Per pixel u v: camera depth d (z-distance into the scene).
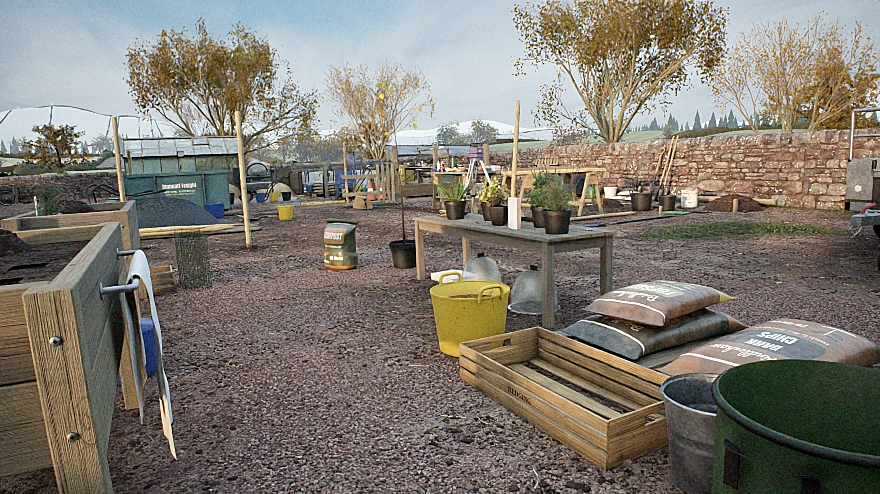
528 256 5.294
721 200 9.073
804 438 1.195
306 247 6.432
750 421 0.918
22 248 1.663
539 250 2.988
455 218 4.028
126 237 2.741
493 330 2.566
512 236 3.199
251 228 8.428
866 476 0.789
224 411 2.080
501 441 1.784
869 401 1.111
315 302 3.763
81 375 0.837
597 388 2.150
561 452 1.707
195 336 3.057
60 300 0.811
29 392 0.863
